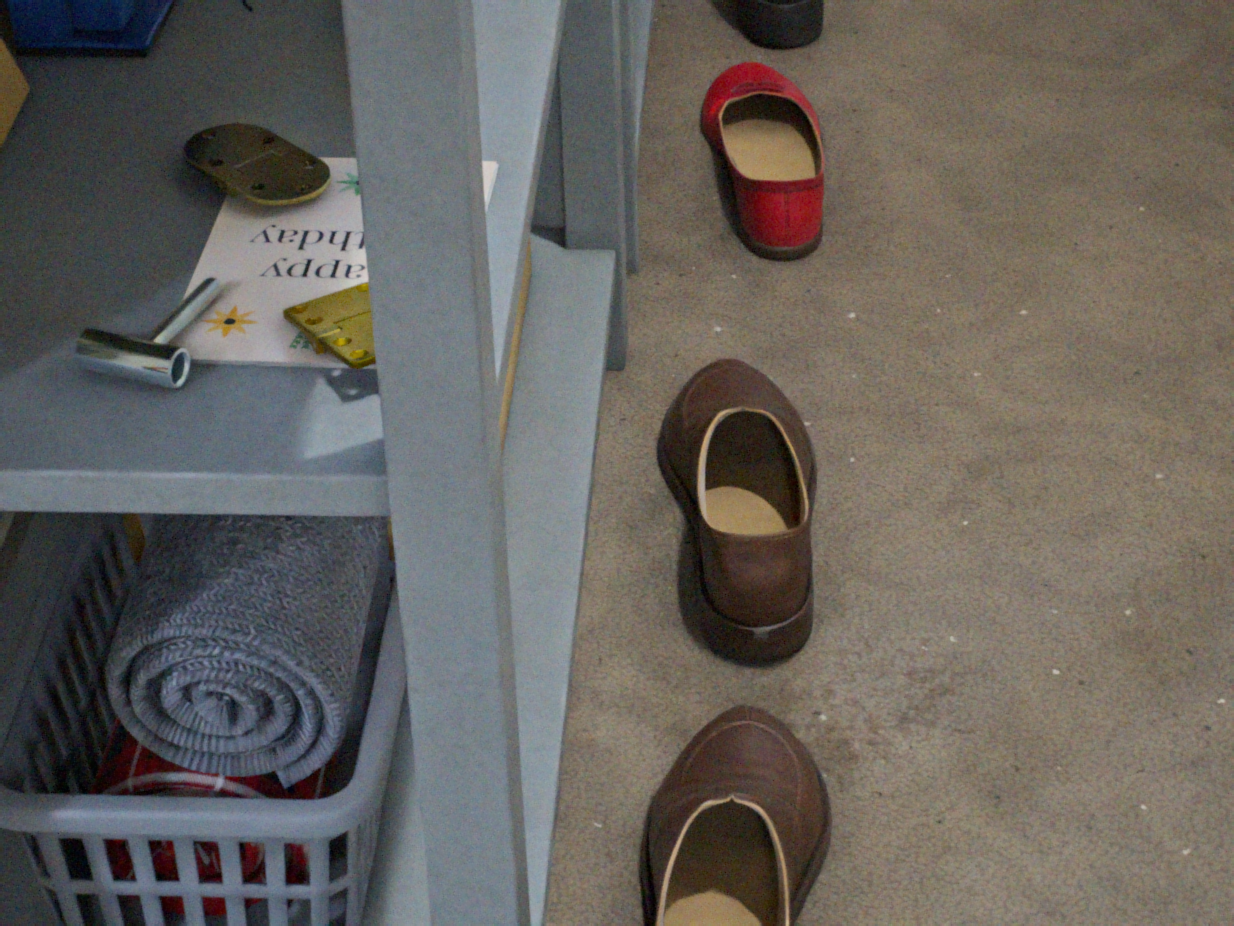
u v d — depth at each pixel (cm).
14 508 90.0
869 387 162.0
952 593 145.5
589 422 144.2
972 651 141.5
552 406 145.5
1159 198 179.6
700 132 188.8
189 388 92.9
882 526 150.6
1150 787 132.6
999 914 125.7
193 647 105.8
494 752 94.4
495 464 88.7
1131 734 135.8
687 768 129.1
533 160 105.6
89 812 104.5
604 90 152.4
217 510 89.5
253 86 111.2
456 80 78.2
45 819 104.6
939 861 128.7
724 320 168.6
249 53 113.7
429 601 90.4
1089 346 165.1
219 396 92.4
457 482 87.2
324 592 109.2
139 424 91.2
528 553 134.9
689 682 140.0
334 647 108.0
